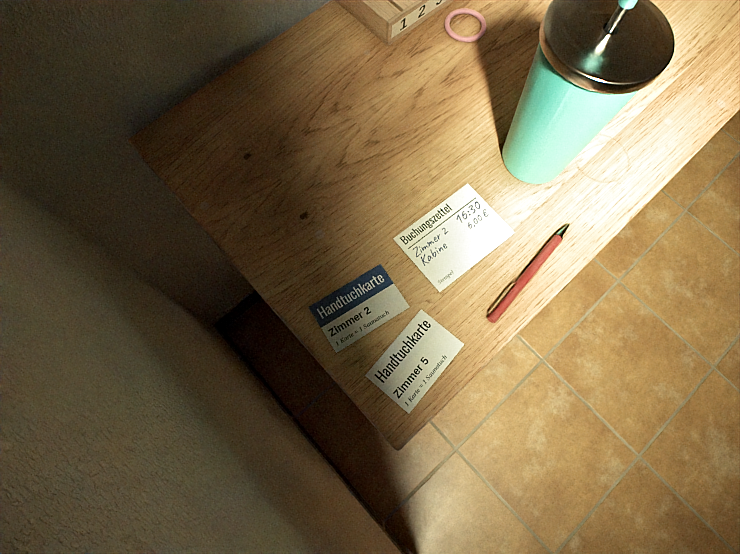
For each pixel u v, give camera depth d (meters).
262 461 0.548
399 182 0.521
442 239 0.499
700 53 0.579
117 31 0.460
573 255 0.494
